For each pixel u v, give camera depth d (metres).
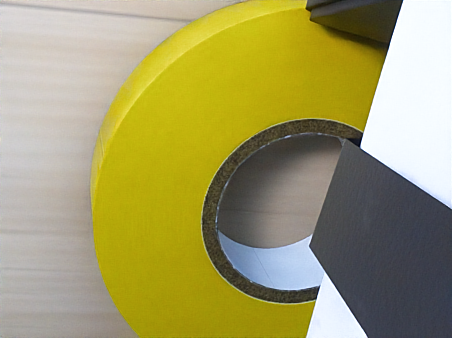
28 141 0.145
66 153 0.147
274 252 0.157
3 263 0.153
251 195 0.155
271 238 0.159
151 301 0.138
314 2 0.113
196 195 0.132
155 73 0.126
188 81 0.125
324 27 0.125
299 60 0.126
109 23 0.139
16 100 0.142
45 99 0.143
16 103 0.142
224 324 0.142
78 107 0.144
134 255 0.135
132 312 0.139
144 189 0.131
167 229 0.134
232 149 0.130
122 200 0.131
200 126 0.128
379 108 0.052
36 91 0.142
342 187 0.052
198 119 0.127
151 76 0.127
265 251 0.158
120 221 0.132
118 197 0.130
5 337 0.159
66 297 0.158
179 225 0.134
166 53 0.132
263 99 0.128
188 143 0.129
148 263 0.136
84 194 0.150
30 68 0.140
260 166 0.153
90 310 0.159
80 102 0.144
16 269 0.154
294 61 0.126
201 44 0.123
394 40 0.053
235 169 0.132
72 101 0.144
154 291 0.138
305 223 0.159
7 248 0.152
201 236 0.135
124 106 0.130
